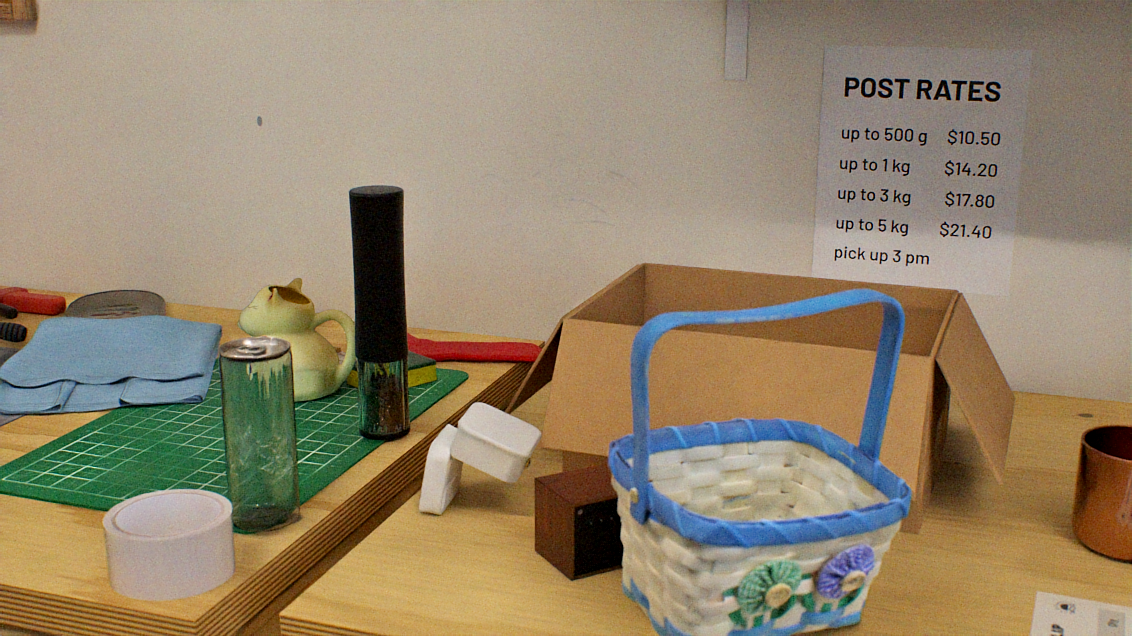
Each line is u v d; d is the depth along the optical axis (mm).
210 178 1707
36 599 970
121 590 958
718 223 1491
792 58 1416
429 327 1653
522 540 1049
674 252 1518
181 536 945
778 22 1412
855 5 1381
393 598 955
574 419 1100
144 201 1752
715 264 1505
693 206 1496
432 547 1037
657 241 1521
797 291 1278
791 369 1052
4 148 1809
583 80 1502
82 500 1118
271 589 1020
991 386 1150
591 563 988
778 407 1047
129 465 1195
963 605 944
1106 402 1370
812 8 1396
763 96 1437
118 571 955
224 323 1667
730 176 1473
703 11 1436
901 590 966
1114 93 1318
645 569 881
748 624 851
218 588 970
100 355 1499
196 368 1432
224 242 1725
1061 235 1369
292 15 1607
